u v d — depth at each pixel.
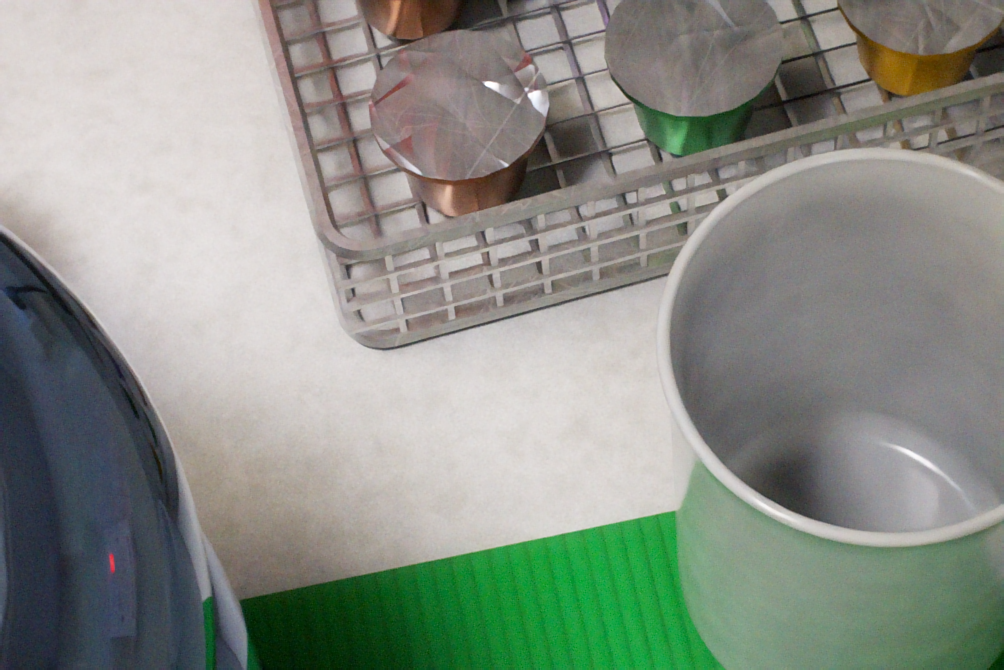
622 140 0.540
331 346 0.520
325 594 0.489
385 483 0.504
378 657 0.482
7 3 0.569
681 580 0.471
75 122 0.552
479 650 0.482
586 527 0.497
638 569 0.487
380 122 0.506
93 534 0.322
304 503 0.504
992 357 0.449
